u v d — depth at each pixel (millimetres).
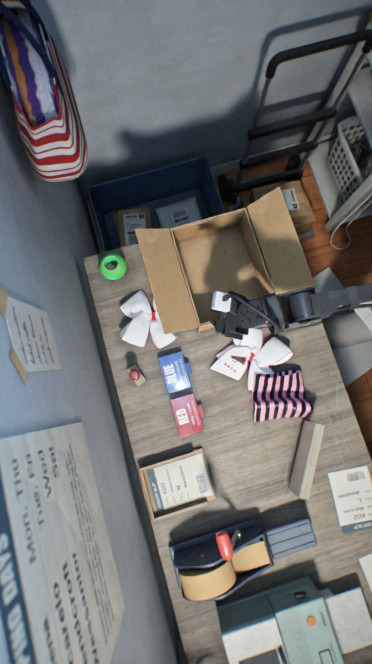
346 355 2011
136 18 1172
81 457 665
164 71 1395
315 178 2102
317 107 1875
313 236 2136
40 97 770
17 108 745
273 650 892
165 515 1032
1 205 626
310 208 1987
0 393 434
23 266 651
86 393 841
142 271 1184
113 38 1213
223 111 1701
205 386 1126
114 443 989
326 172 2105
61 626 417
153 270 1015
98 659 491
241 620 931
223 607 1008
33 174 935
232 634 897
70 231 1250
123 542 793
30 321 601
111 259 1150
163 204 2159
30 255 711
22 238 691
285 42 1429
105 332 1151
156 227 2136
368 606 1030
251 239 1118
